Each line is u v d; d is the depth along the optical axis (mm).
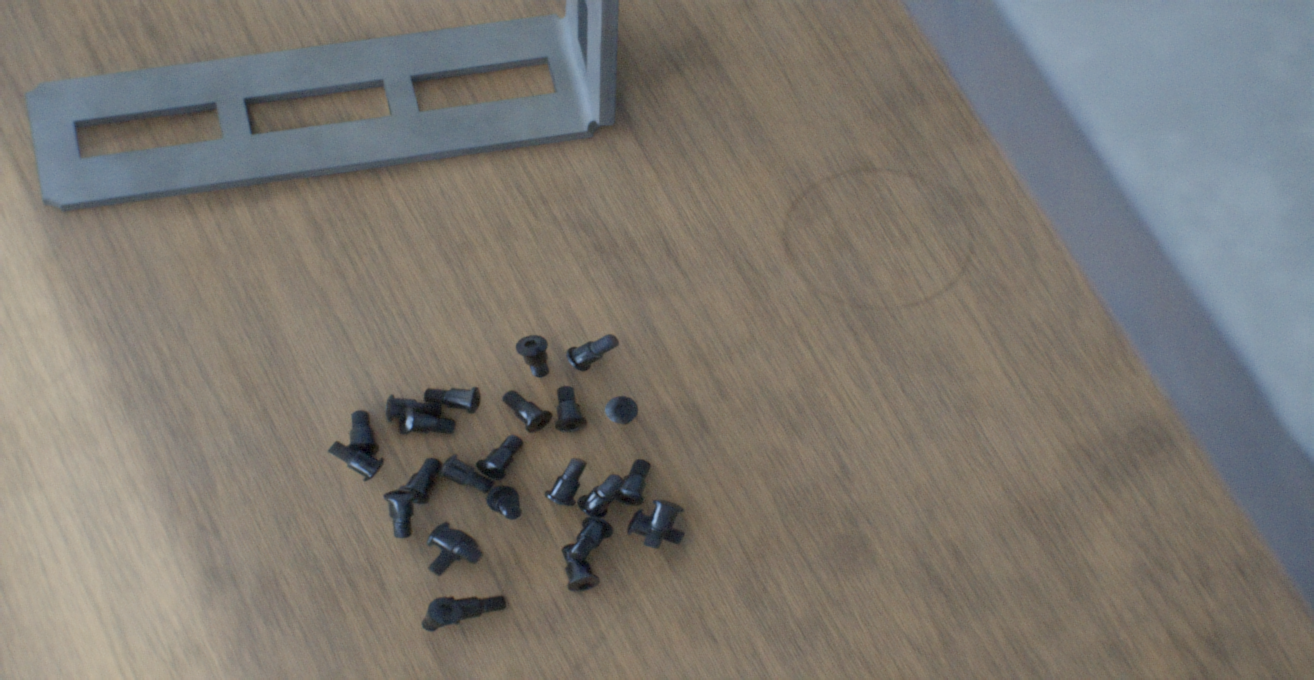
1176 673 886
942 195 973
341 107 983
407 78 983
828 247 961
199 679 875
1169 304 269
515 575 896
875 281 954
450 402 919
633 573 898
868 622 892
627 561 900
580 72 984
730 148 980
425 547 900
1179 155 268
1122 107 271
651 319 944
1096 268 283
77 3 1002
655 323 944
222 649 881
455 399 918
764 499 912
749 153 979
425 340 938
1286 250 263
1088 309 951
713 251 958
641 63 996
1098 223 277
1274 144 269
